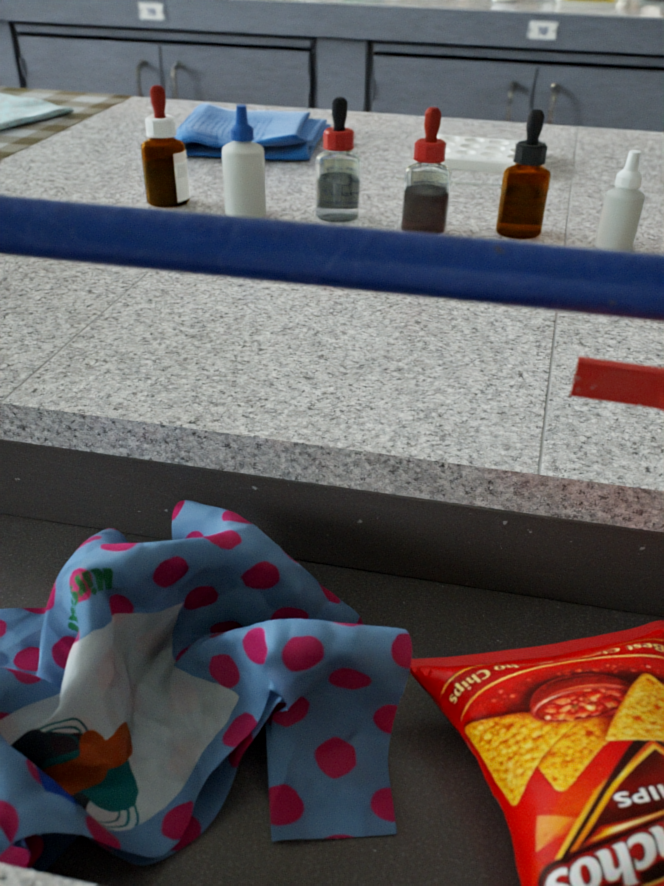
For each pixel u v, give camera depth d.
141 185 0.886
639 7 2.079
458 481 0.490
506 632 0.507
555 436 0.507
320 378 0.560
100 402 0.531
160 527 0.565
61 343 0.595
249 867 0.386
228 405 0.531
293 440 0.500
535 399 0.542
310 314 0.639
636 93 2.074
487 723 0.403
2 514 0.591
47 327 0.615
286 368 0.571
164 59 2.265
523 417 0.524
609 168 0.961
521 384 0.558
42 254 0.291
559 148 1.027
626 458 0.490
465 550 0.520
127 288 0.673
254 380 0.557
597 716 0.388
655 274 0.252
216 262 0.277
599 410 0.532
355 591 0.534
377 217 0.817
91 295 0.661
